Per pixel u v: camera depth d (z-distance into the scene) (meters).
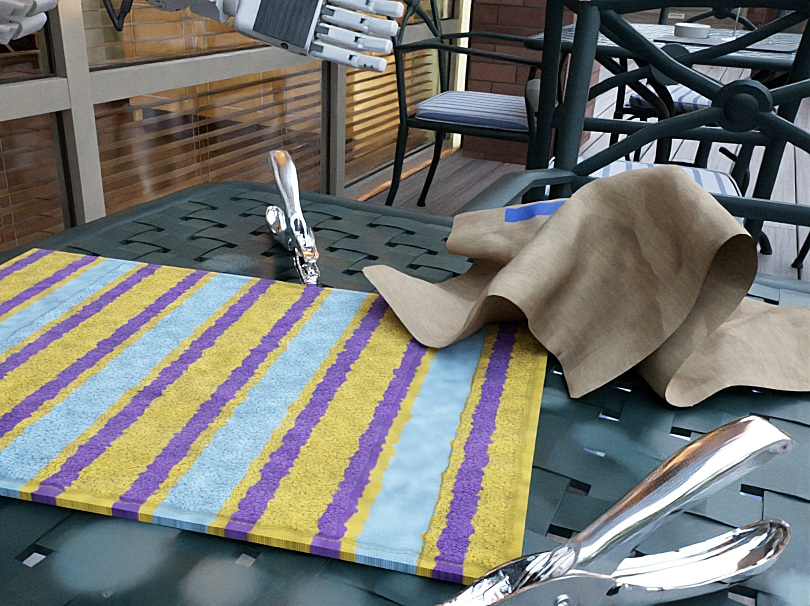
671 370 0.397
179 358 0.421
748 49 2.167
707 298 0.399
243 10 0.848
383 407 0.386
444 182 3.548
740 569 0.287
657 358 0.405
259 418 0.372
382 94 3.651
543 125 1.594
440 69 2.948
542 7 3.612
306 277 0.519
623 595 0.264
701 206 0.380
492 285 0.401
